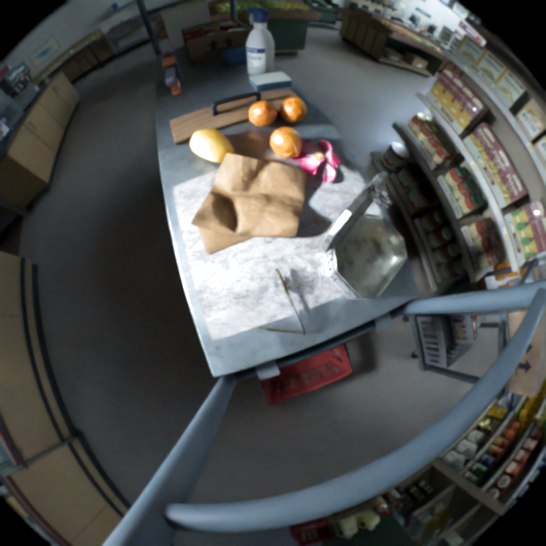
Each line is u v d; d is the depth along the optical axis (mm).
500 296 149
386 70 1739
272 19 1048
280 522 54
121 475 1009
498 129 400
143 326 1224
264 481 1047
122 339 1209
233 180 377
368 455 1063
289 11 892
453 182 755
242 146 420
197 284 372
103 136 1509
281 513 58
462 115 475
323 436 1107
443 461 834
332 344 390
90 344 1199
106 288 1262
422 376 1150
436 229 1000
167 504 66
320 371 1179
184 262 381
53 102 1058
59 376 1146
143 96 1598
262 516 57
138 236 1315
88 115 1622
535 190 323
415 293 369
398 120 1509
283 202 378
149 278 1270
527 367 251
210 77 478
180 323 1228
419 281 1255
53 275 1281
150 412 1133
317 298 367
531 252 372
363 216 339
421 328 1000
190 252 380
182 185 403
